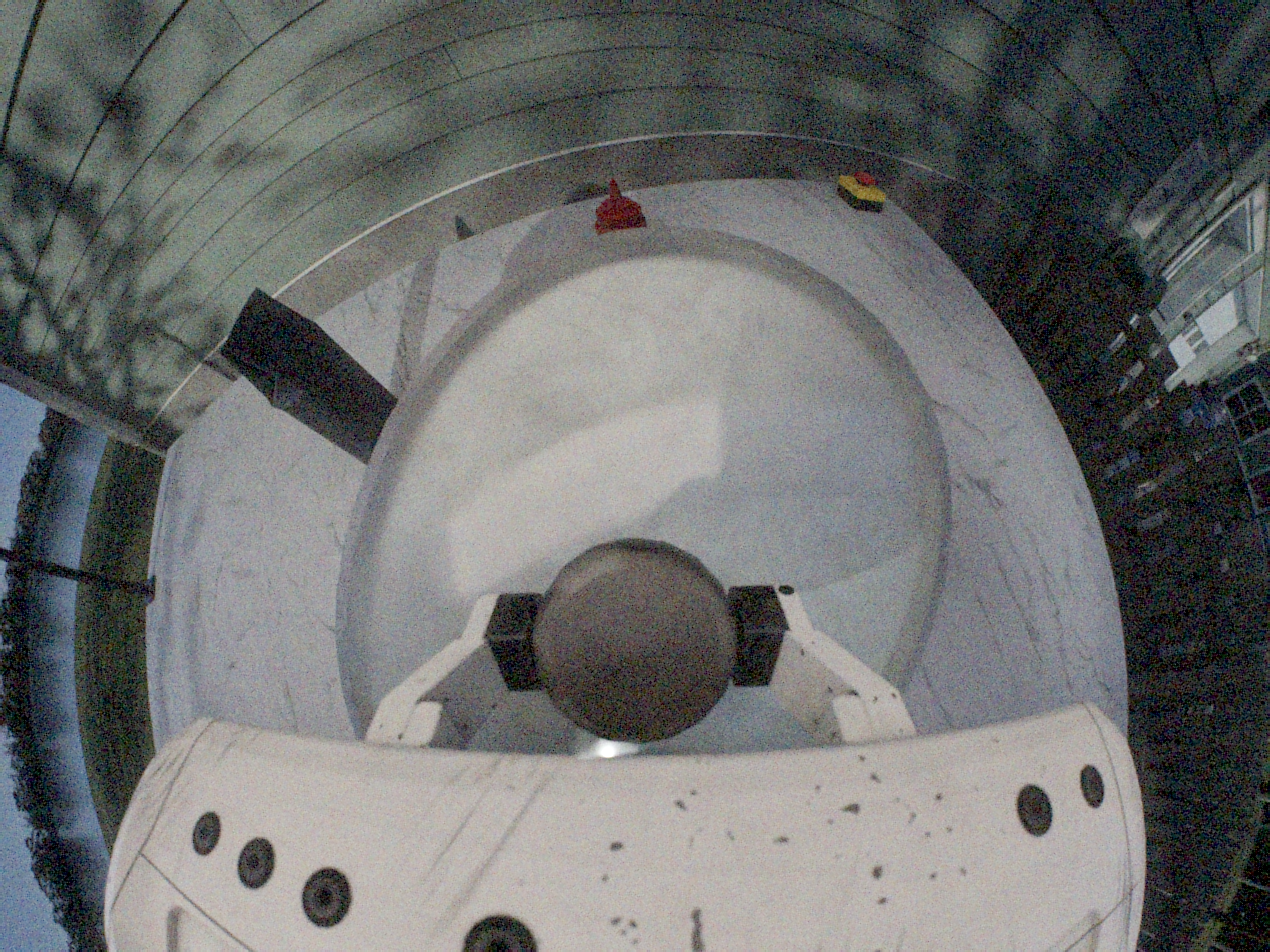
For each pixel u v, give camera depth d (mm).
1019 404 365
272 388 291
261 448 562
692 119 451
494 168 540
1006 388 370
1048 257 416
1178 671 378
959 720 353
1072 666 323
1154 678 558
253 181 259
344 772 51
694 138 512
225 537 555
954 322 391
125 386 507
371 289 569
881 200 392
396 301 547
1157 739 752
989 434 373
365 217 552
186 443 644
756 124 445
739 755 50
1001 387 372
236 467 573
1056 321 716
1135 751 674
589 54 231
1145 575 639
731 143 520
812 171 576
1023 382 364
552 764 52
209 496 583
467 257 535
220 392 817
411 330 528
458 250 542
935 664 366
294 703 486
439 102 304
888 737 55
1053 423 350
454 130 401
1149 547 582
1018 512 358
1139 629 698
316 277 651
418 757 53
